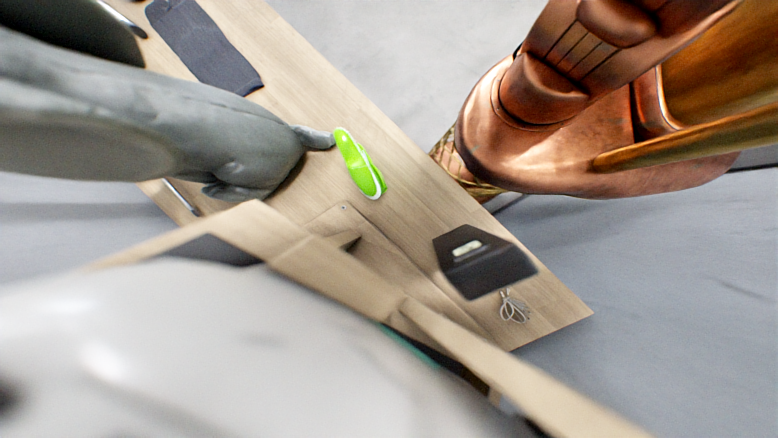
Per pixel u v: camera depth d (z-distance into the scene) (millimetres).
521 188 309
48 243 171
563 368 207
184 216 253
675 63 222
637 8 133
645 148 208
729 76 189
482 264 101
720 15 128
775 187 267
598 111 264
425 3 1013
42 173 99
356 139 222
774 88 173
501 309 218
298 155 205
